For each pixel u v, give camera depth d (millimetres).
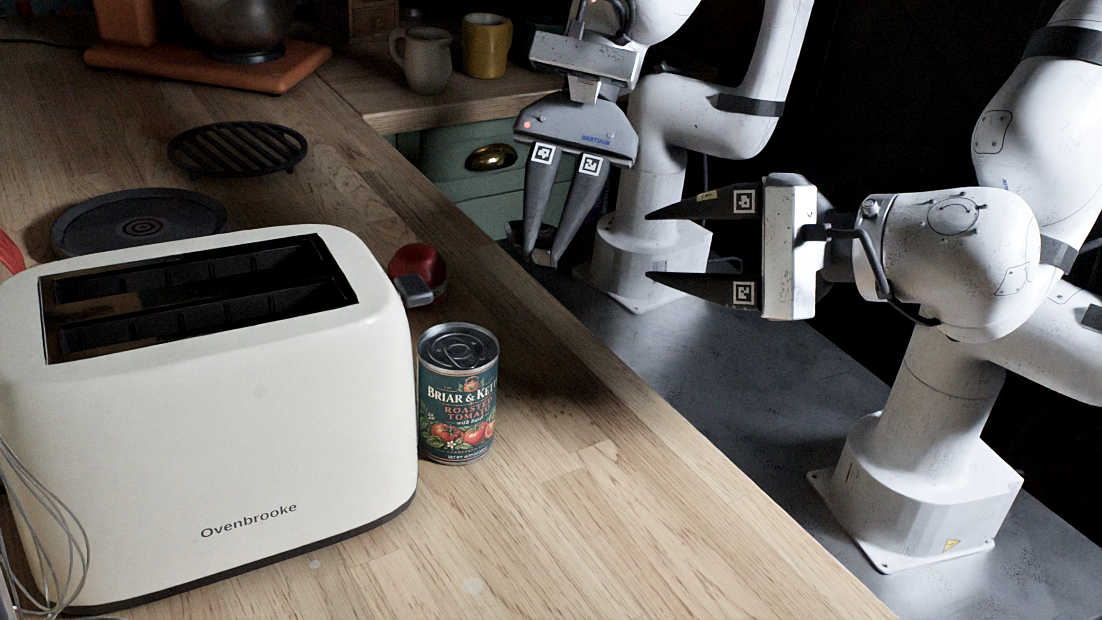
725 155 1005
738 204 681
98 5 1392
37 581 569
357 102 1400
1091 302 651
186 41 1473
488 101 1467
